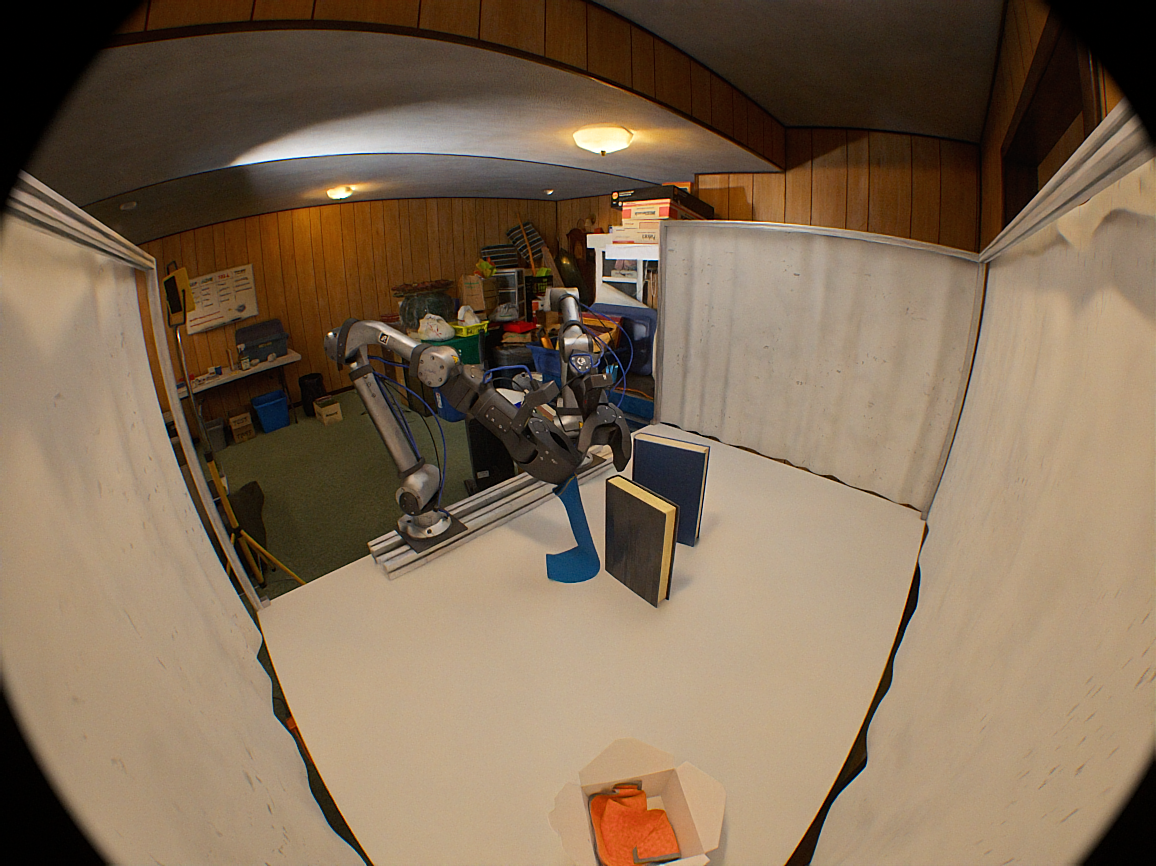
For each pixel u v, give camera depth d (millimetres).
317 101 891
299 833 239
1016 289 421
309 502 2736
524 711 595
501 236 6159
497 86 1091
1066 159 679
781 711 571
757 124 1869
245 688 401
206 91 540
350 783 444
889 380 1015
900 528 976
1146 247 77
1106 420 129
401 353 762
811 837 795
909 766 259
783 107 1785
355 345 758
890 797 260
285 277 4079
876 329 1000
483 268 4825
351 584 832
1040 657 142
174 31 275
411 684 624
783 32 987
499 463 2635
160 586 280
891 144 1741
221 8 317
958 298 815
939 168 1609
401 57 765
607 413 895
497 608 798
